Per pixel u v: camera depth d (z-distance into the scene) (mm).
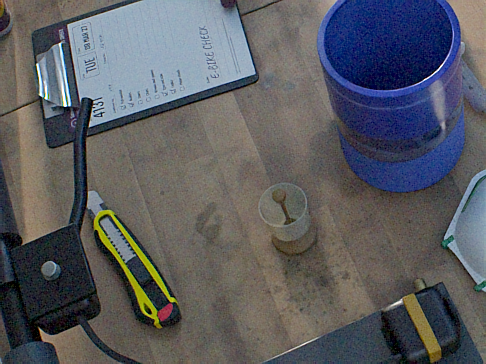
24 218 982
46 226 977
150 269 938
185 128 1029
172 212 983
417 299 893
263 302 938
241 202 988
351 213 980
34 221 980
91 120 1030
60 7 1108
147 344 919
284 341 919
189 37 1079
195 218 980
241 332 924
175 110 1039
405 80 1022
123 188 997
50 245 647
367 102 841
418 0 896
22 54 1078
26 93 1053
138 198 991
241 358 912
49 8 1108
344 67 944
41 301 628
